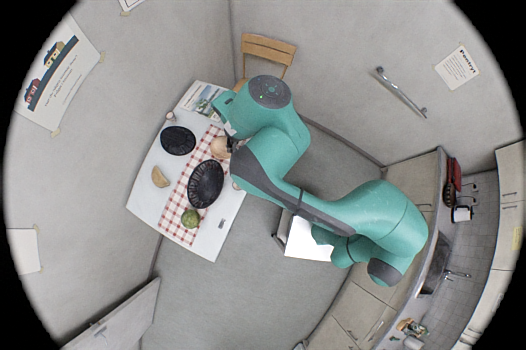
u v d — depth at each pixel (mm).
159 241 1295
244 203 1469
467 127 418
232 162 261
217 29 660
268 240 1447
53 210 204
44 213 153
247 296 1355
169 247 1343
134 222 830
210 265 1365
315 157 1588
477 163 491
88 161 366
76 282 290
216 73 1004
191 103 782
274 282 1399
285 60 870
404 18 236
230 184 754
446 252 676
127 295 823
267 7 539
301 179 1546
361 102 994
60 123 172
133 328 710
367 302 949
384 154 1406
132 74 393
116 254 675
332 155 1611
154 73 504
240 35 818
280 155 259
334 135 1601
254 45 816
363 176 1622
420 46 315
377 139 1272
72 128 236
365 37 499
